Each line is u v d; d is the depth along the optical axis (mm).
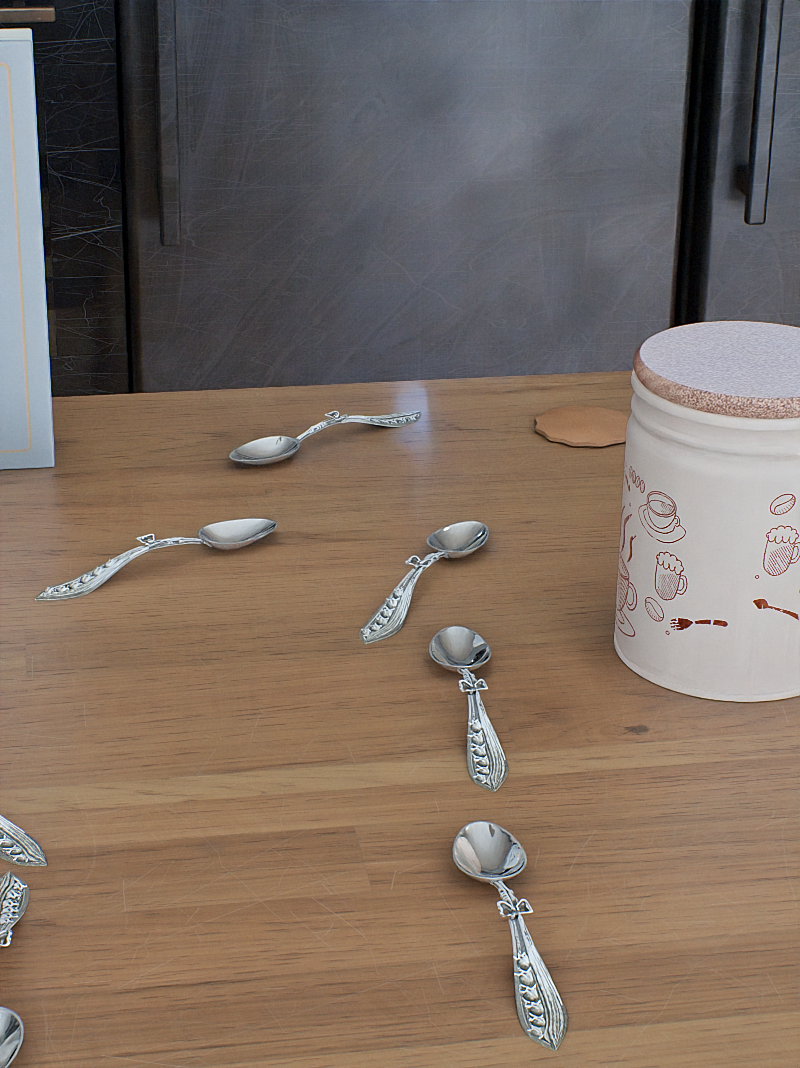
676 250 2426
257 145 2300
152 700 928
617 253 2415
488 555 1063
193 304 2358
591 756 891
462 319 2416
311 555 1060
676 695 939
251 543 1072
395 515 1104
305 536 1080
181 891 800
